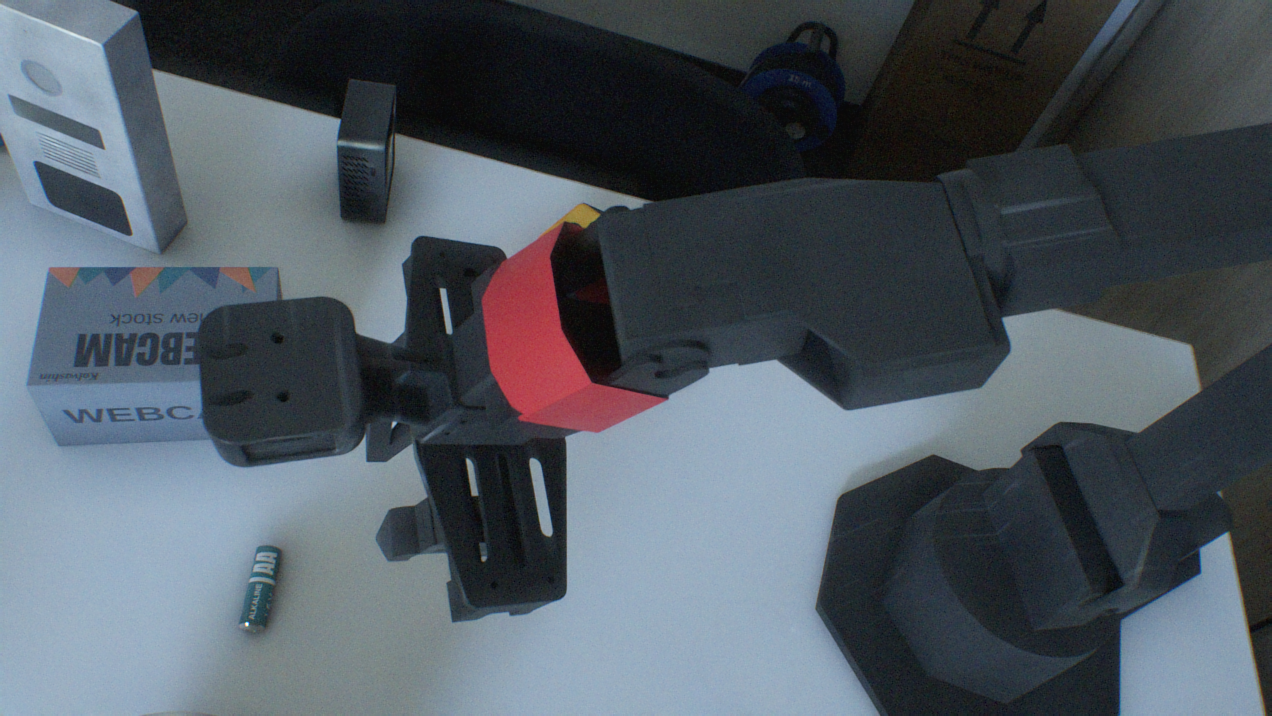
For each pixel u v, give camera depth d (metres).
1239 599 0.734
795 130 1.944
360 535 0.630
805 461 0.726
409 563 0.626
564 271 0.353
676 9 1.973
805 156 2.040
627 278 0.308
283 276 0.726
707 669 0.626
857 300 0.299
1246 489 1.153
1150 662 0.691
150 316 0.607
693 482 0.698
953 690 0.641
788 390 0.758
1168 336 1.396
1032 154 0.329
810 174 1.995
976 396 0.792
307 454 0.330
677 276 0.304
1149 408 0.821
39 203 0.712
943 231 0.307
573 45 0.833
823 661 0.644
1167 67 1.660
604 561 0.653
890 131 1.920
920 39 1.754
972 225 0.308
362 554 0.624
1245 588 1.110
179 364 0.593
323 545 0.622
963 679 0.633
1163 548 0.527
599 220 0.317
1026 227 0.313
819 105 1.888
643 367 0.306
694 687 0.618
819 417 0.750
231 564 0.604
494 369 0.325
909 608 0.639
